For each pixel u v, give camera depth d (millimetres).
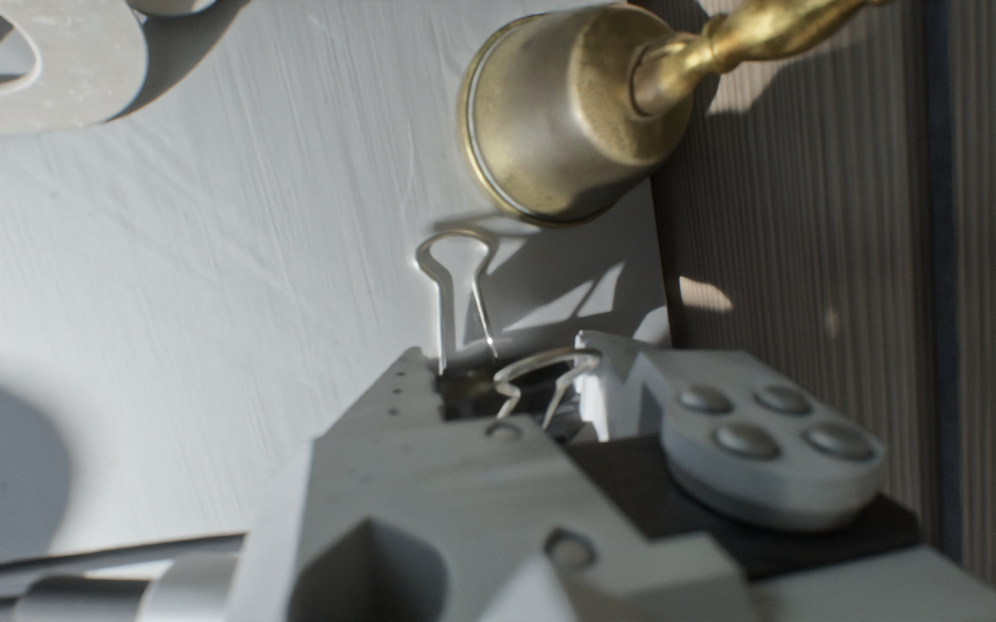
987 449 111
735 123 148
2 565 62
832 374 140
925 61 111
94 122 106
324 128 125
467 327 145
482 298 142
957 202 105
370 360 135
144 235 114
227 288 121
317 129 125
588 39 106
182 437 121
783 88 133
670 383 68
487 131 127
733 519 53
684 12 155
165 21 111
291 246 125
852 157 121
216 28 115
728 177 155
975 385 110
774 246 147
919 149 113
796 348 148
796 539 50
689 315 186
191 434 121
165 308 117
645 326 168
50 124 102
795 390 63
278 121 121
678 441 56
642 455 64
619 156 112
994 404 107
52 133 106
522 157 122
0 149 103
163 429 119
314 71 123
